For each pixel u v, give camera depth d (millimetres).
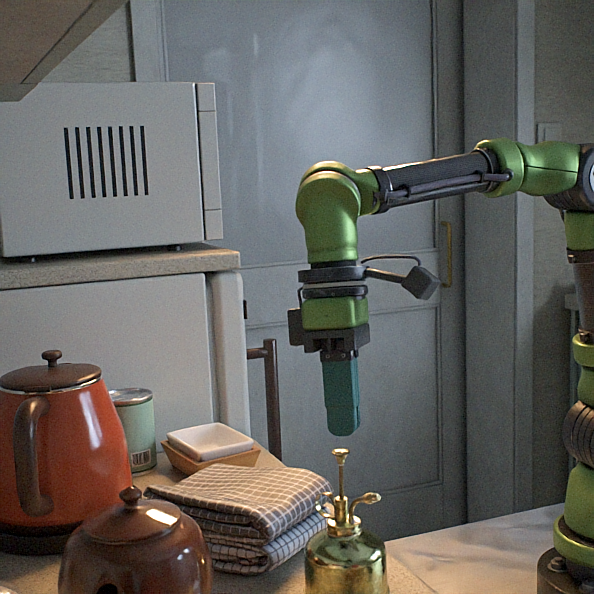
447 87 2689
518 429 2620
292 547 908
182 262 1282
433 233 2763
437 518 2909
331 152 2586
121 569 717
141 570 719
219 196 1357
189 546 751
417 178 845
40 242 1258
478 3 2566
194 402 1320
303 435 2682
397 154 2673
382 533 2832
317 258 814
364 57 2584
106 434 1001
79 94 1251
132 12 2009
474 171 869
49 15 524
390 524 2840
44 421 963
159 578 723
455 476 2913
